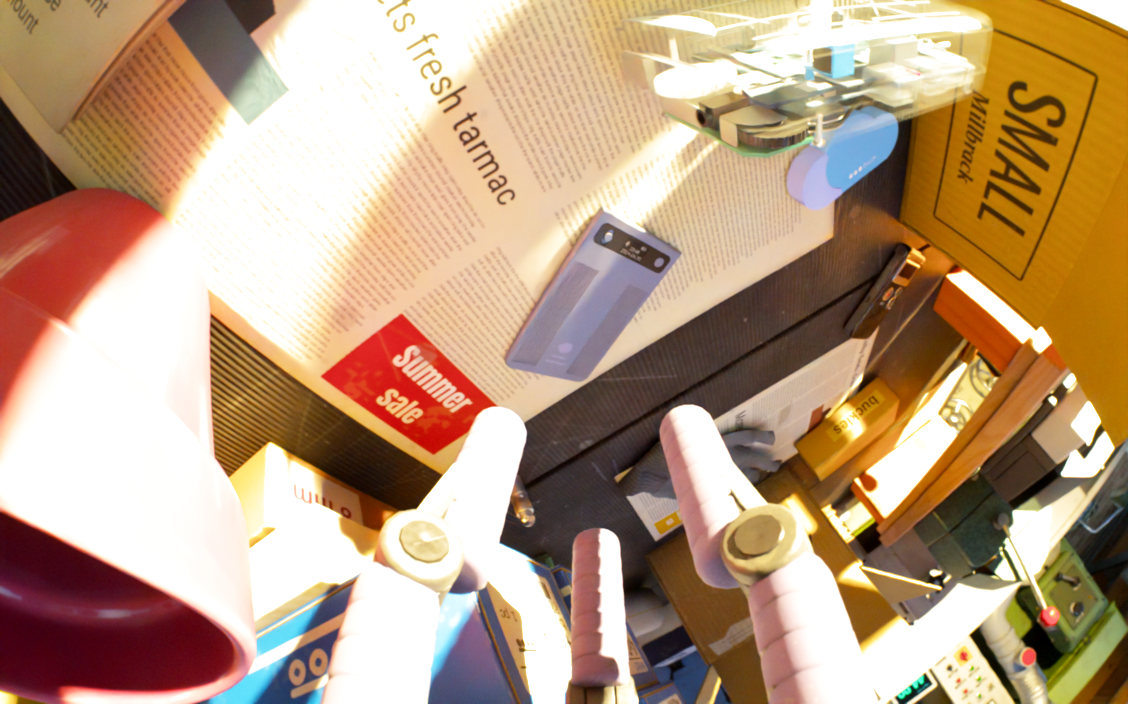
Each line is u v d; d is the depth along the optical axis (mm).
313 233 127
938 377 674
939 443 882
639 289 219
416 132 123
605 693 89
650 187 184
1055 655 1545
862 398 481
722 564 72
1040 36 109
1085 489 1418
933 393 733
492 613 131
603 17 120
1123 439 155
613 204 182
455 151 134
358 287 151
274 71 83
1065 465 388
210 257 108
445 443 238
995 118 162
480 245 167
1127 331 140
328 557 143
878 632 405
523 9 108
